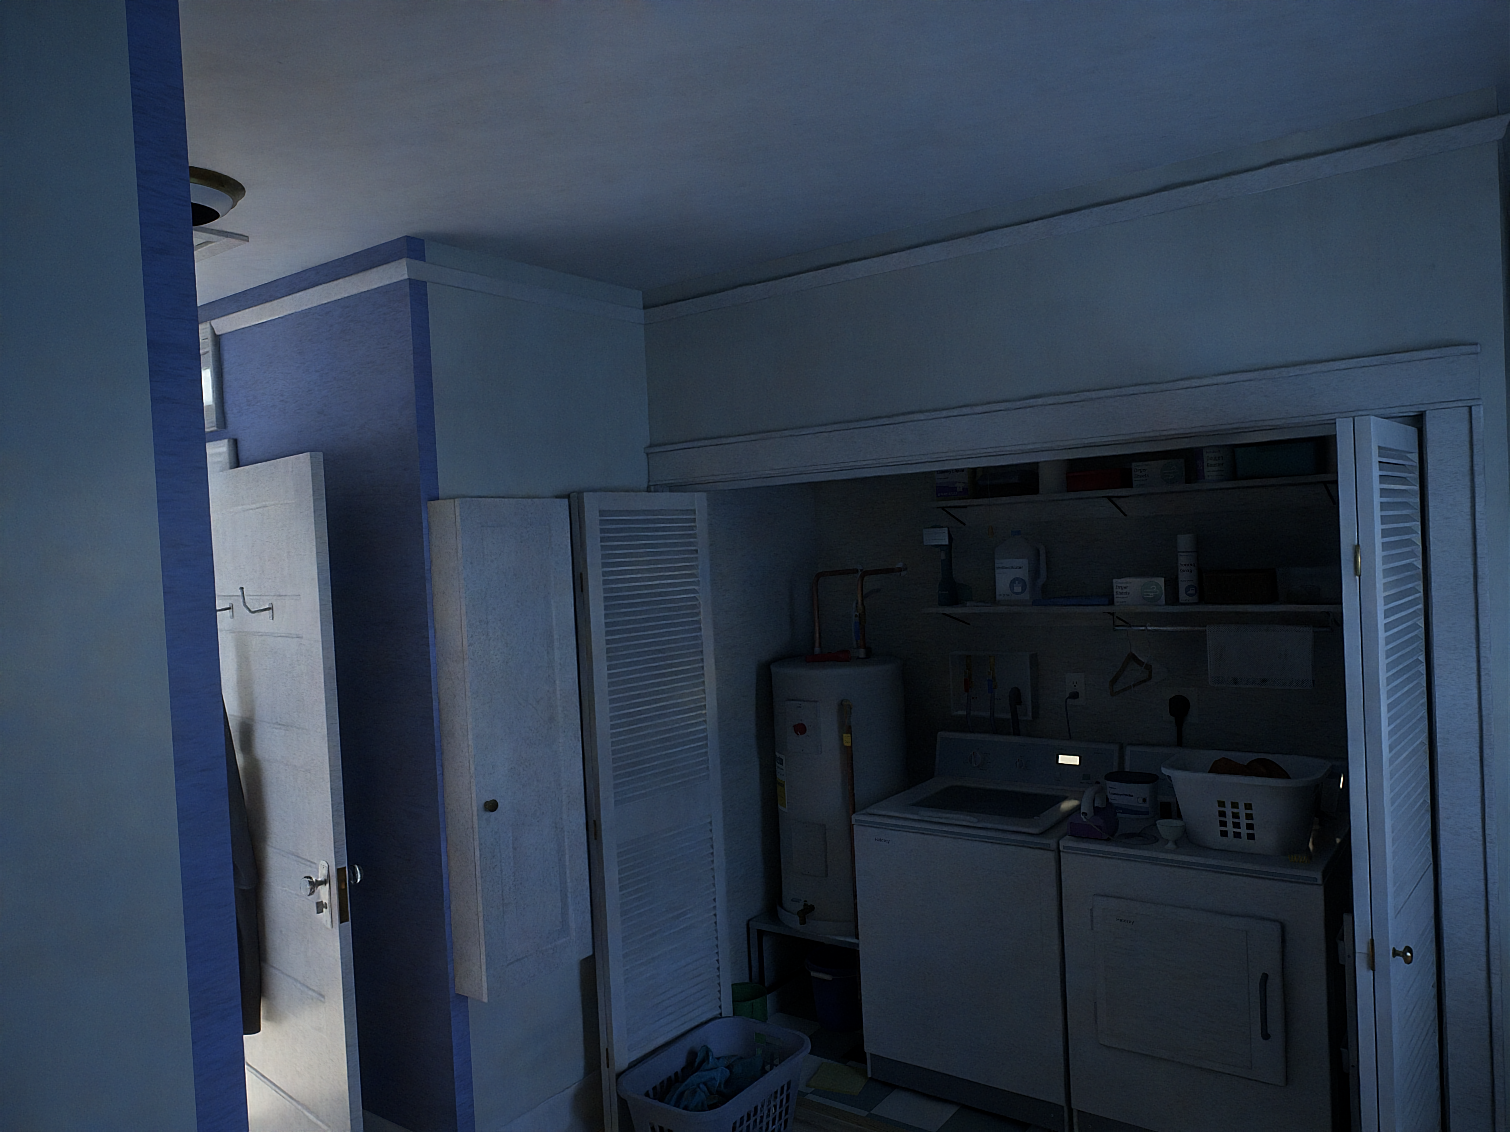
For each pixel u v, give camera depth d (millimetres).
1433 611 2368
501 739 2984
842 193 2763
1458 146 2305
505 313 3206
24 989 1108
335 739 2912
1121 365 2755
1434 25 1976
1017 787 3732
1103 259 2769
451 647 2933
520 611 3046
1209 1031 2899
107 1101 1169
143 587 1212
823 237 3154
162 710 1225
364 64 1919
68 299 1158
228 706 3406
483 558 2946
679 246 3173
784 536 4348
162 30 1244
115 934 1179
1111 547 3810
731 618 4053
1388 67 2152
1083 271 2800
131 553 1202
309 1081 3121
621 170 2517
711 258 3323
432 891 3007
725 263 3389
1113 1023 3053
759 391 3426
